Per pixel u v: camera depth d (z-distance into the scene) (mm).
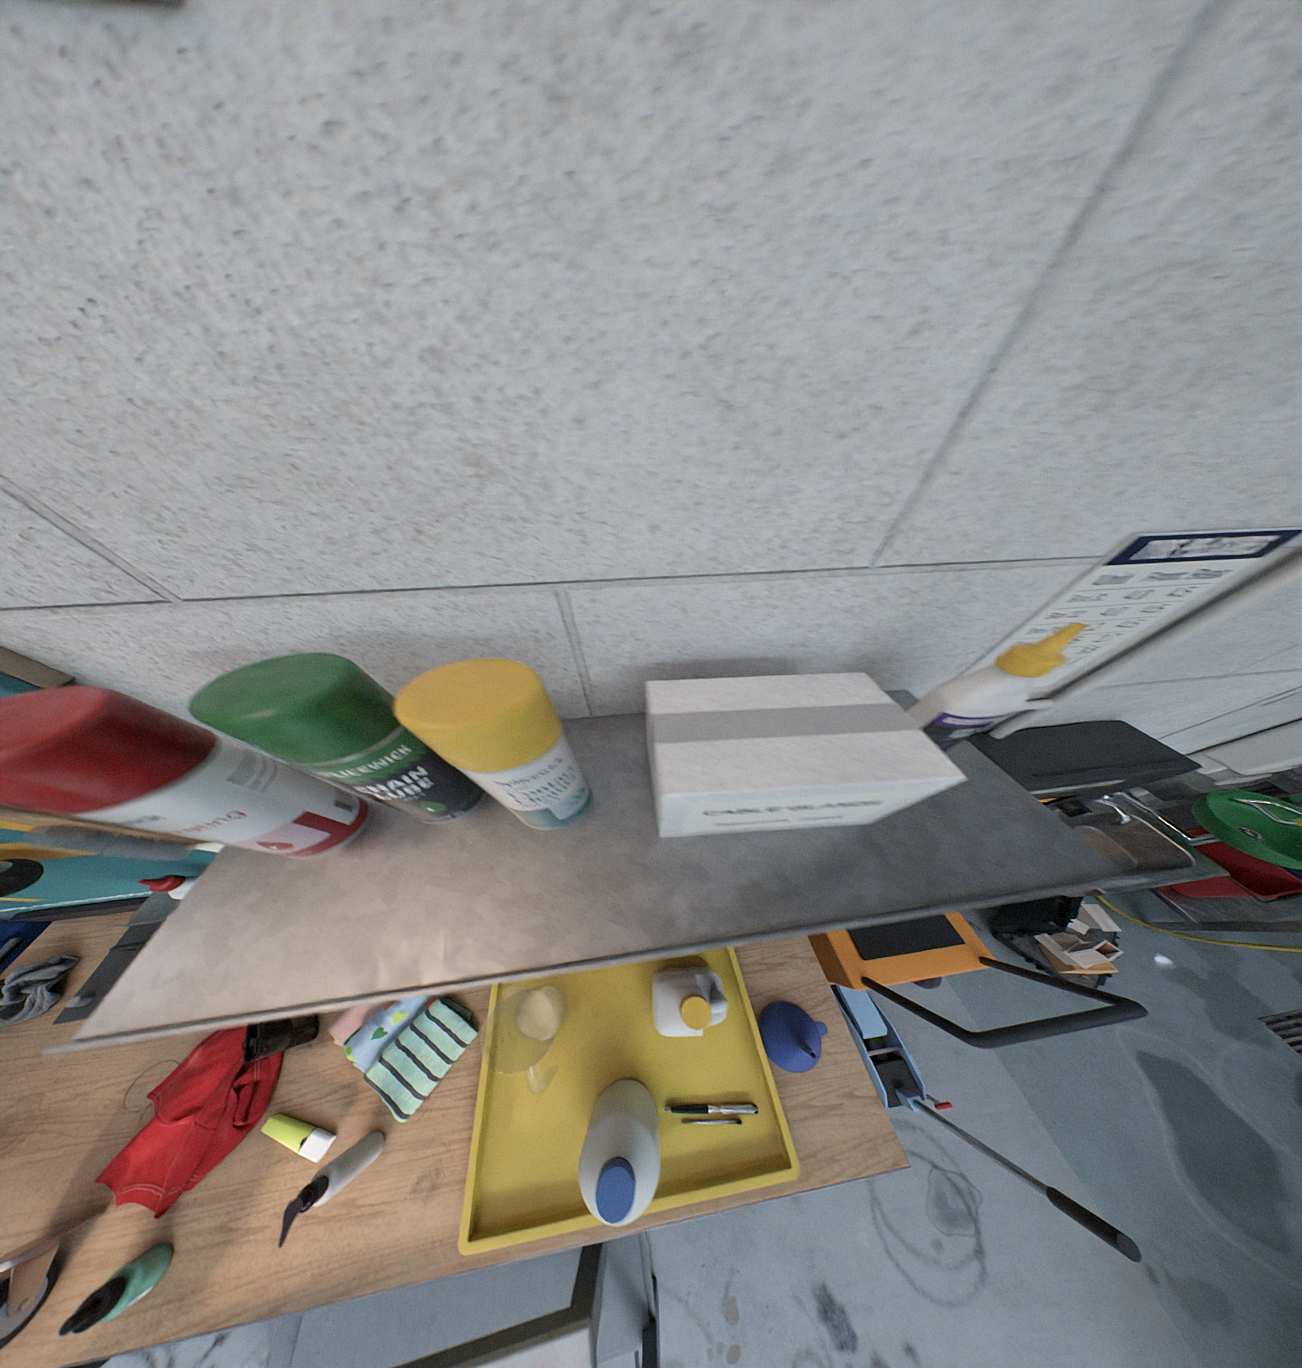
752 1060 613
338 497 168
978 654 359
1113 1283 878
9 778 127
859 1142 551
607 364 140
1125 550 257
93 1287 459
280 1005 190
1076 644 360
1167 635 356
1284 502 242
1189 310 149
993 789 297
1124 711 557
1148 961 1388
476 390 142
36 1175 526
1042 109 105
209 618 214
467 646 260
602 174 105
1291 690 568
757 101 98
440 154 99
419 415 146
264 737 148
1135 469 207
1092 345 155
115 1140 551
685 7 87
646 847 258
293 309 119
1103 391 170
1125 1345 820
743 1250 912
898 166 110
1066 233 126
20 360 121
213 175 98
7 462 142
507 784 183
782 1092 591
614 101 96
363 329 125
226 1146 539
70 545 171
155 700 267
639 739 341
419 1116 570
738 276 125
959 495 207
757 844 260
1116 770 491
